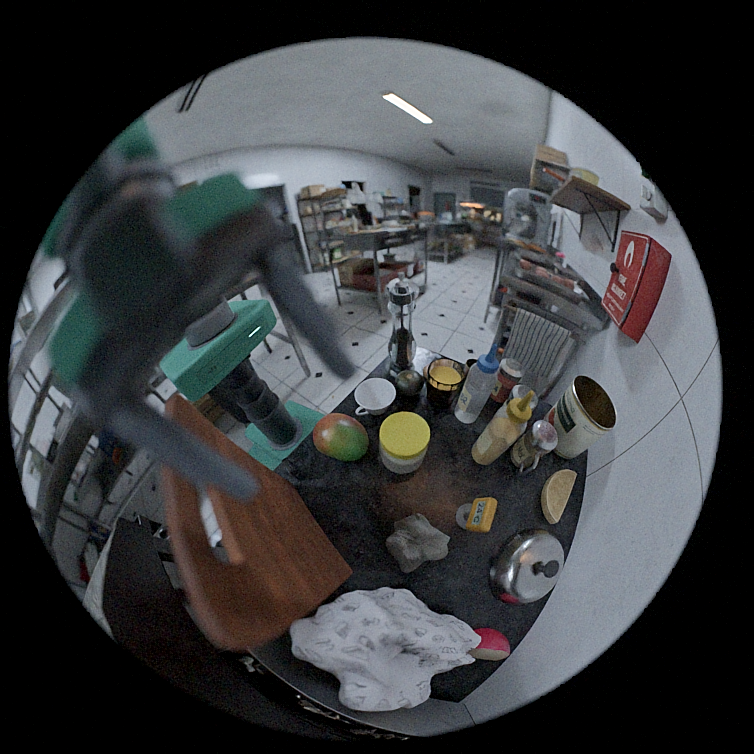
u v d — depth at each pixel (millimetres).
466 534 286
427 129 1289
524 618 118
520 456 329
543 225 934
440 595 214
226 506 126
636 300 125
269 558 121
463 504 327
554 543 183
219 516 115
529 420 417
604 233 226
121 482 911
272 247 67
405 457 320
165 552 127
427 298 2257
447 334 1719
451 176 4326
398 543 267
